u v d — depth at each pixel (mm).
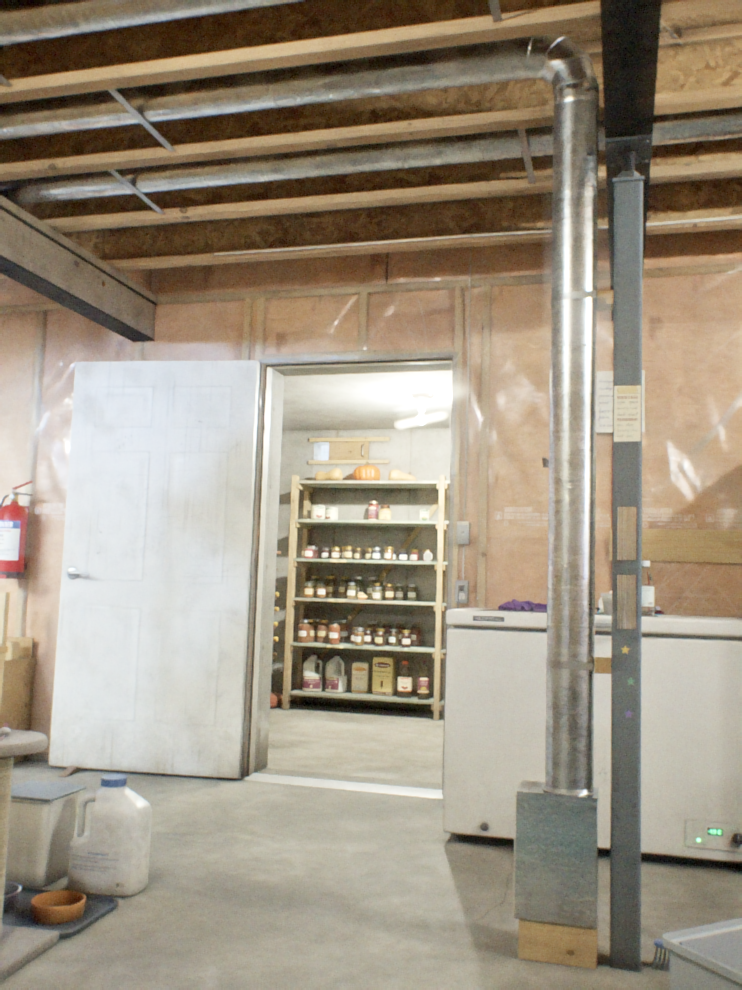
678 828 3184
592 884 2306
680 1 2284
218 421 4526
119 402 4618
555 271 2535
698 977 1846
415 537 7115
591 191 2529
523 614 3397
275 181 3649
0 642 4555
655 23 1985
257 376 4528
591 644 2414
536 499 4152
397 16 2514
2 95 2829
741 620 3266
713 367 4012
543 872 2340
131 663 4466
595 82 2567
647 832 3209
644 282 4144
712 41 2761
